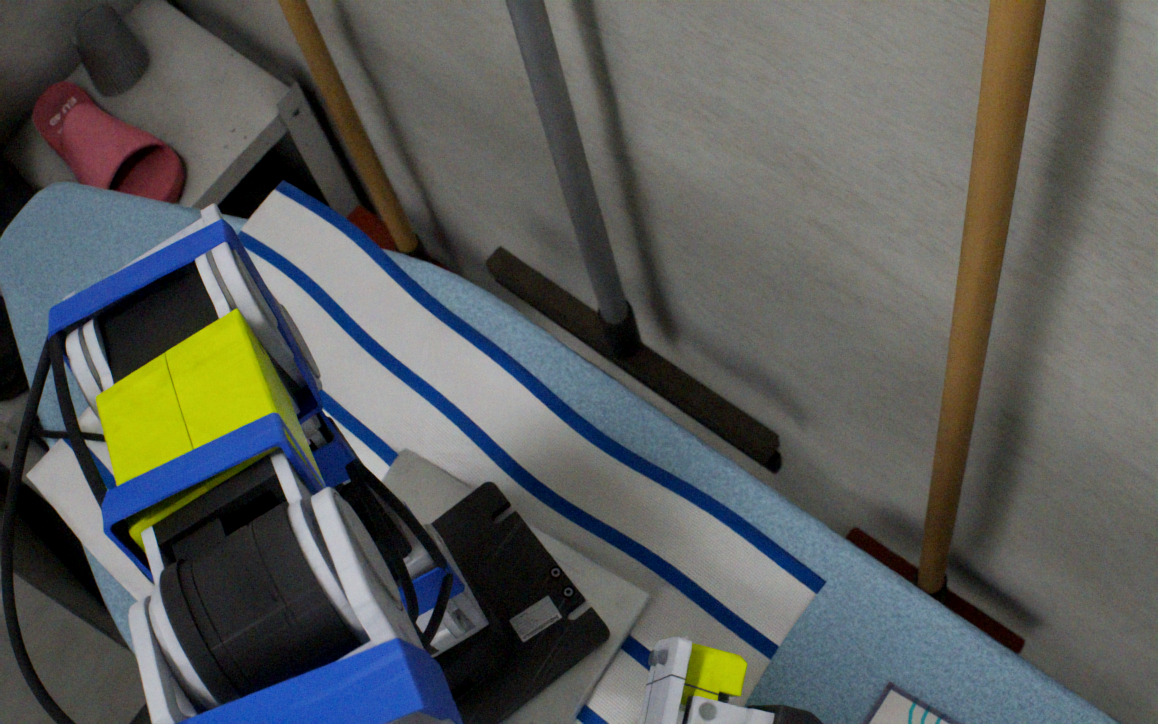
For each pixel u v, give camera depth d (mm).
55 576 1608
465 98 1308
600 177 1251
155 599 429
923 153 887
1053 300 927
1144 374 925
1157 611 1222
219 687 420
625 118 1122
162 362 508
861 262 1061
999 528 1305
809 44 869
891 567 1430
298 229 1037
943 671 892
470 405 974
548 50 974
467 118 1346
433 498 937
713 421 1355
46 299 1024
